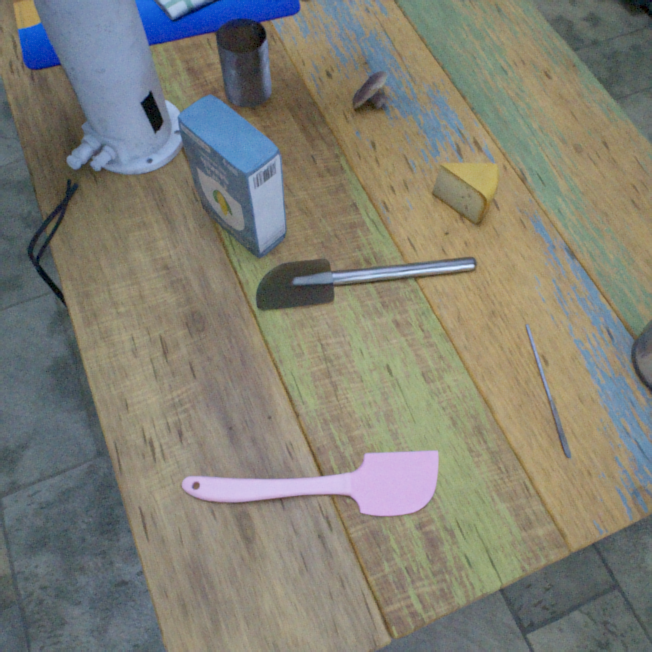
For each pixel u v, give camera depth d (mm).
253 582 537
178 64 806
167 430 595
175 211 705
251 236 641
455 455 587
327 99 783
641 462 587
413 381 619
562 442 589
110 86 623
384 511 558
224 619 524
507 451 590
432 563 545
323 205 711
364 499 562
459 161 743
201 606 528
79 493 1318
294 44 825
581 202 718
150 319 646
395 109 777
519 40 834
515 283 670
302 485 562
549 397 610
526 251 688
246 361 627
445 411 606
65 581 1243
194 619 524
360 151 747
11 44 818
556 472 582
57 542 1275
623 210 714
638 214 712
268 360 627
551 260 684
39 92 782
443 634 1211
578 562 1272
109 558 1263
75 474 1335
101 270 671
